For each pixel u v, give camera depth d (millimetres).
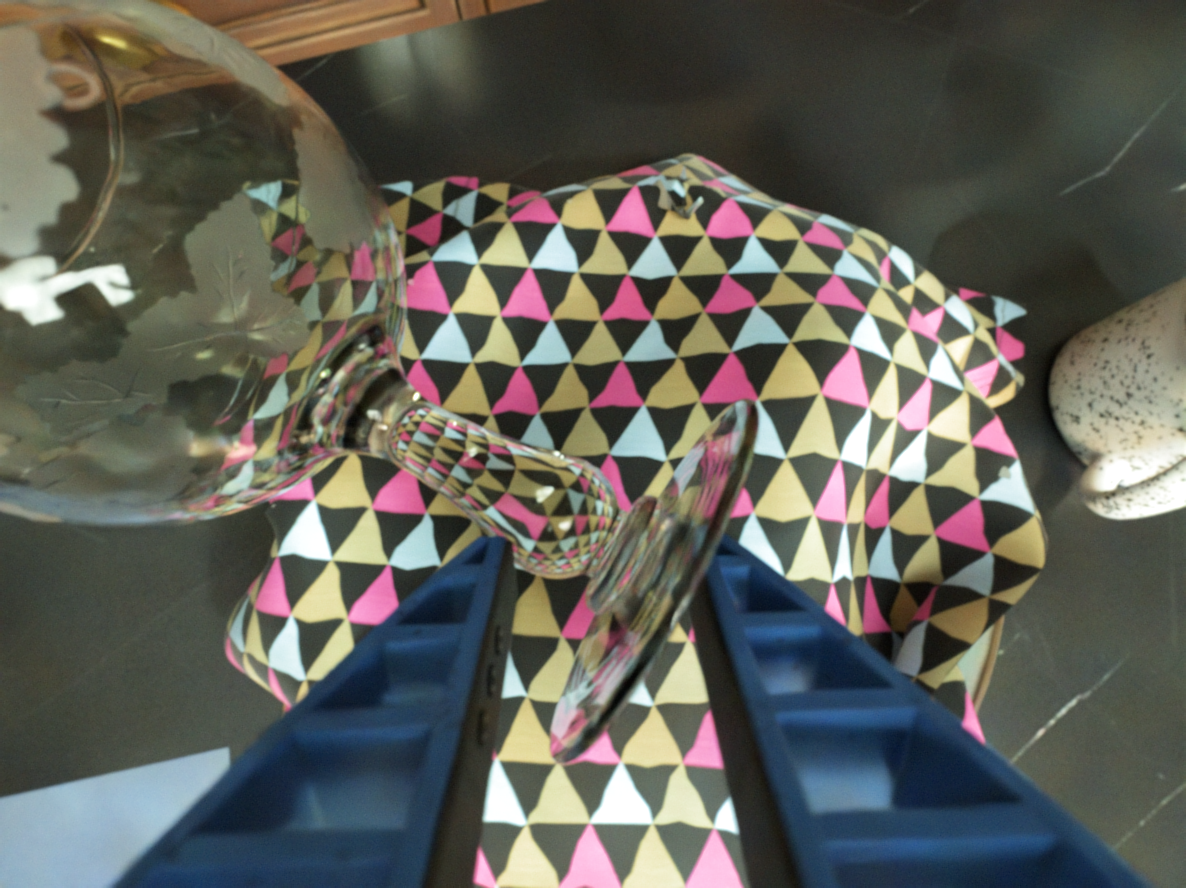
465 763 63
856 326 202
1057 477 289
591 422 204
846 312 205
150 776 250
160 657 261
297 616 197
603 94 331
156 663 260
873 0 350
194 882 53
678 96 332
